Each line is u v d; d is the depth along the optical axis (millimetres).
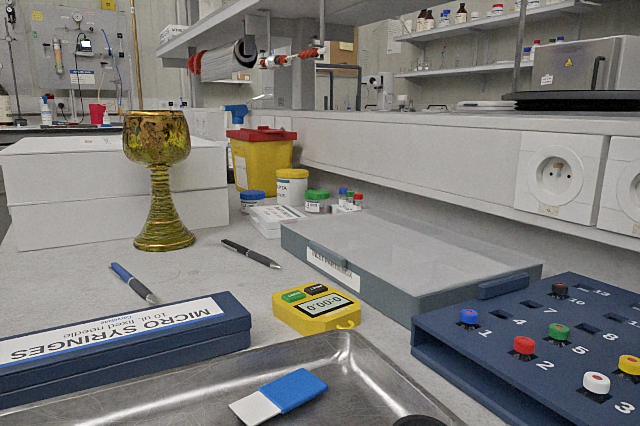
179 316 337
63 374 282
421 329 337
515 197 483
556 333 295
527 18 2787
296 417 271
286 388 287
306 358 324
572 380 258
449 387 303
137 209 633
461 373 305
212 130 1525
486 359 279
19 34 3006
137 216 635
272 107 4571
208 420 268
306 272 510
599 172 405
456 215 639
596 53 2017
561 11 2558
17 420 248
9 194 558
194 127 1747
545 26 2840
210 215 688
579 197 421
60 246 595
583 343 298
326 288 421
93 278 489
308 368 320
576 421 227
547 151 444
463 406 283
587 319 332
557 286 368
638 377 265
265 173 897
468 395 293
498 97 3209
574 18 2623
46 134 2536
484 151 517
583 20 2630
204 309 349
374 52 4350
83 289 460
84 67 3106
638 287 436
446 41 3588
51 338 304
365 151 731
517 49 920
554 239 509
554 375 263
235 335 340
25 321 391
